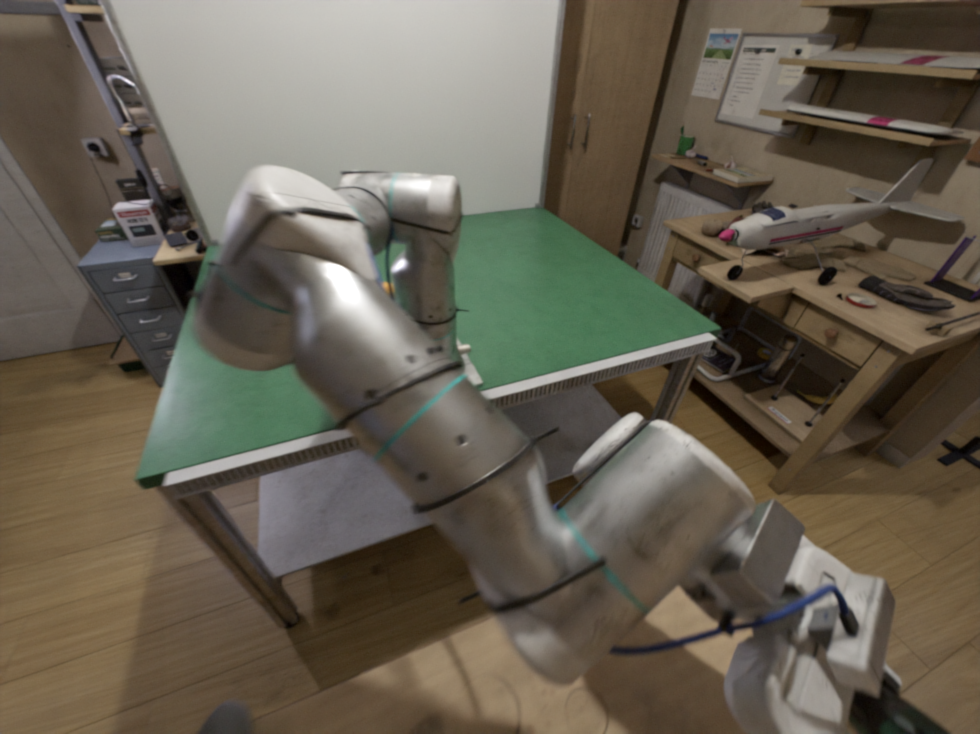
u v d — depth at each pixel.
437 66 1.411
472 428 0.300
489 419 0.313
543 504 0.310
